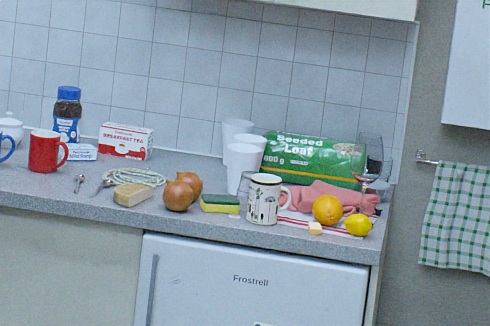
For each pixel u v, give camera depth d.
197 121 4.059
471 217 3.900
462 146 3.959
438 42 3.931
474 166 3.889
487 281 3.999
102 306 3.566
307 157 3.846
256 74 4.014
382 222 3.620
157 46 4.048
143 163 3.912
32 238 3.571
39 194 3.524
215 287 3.471
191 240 3.479
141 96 4.075
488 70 3.769
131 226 3.485
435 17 3.923
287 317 3.453
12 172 3.685
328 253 3.416
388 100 3.965
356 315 3.425
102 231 3.540
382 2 3.638
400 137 3.974
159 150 4.066
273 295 3.451
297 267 3.432
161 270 3.487
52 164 3.713
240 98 4.030
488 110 3.783
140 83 4.070
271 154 3.854
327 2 3.660
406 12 3.632
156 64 4.055
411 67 3.940
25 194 3.516
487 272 3.909
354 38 3.957
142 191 3.555
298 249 3.426
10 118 3.918
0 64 4.128
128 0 4.043
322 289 3.430
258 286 3.454
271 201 3.473
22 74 4.122
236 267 3.456
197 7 4.015
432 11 3.922
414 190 3.997
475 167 3.887
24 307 3.599
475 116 3.791
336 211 3.503
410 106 3.967
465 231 3.910
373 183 3.802
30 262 3.580
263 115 4.026
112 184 3.676
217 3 4.004
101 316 3.570
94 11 4.063
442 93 3.948
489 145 3.947
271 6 3.981
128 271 3.543
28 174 3.683
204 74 4.037
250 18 3.995
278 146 3.855
